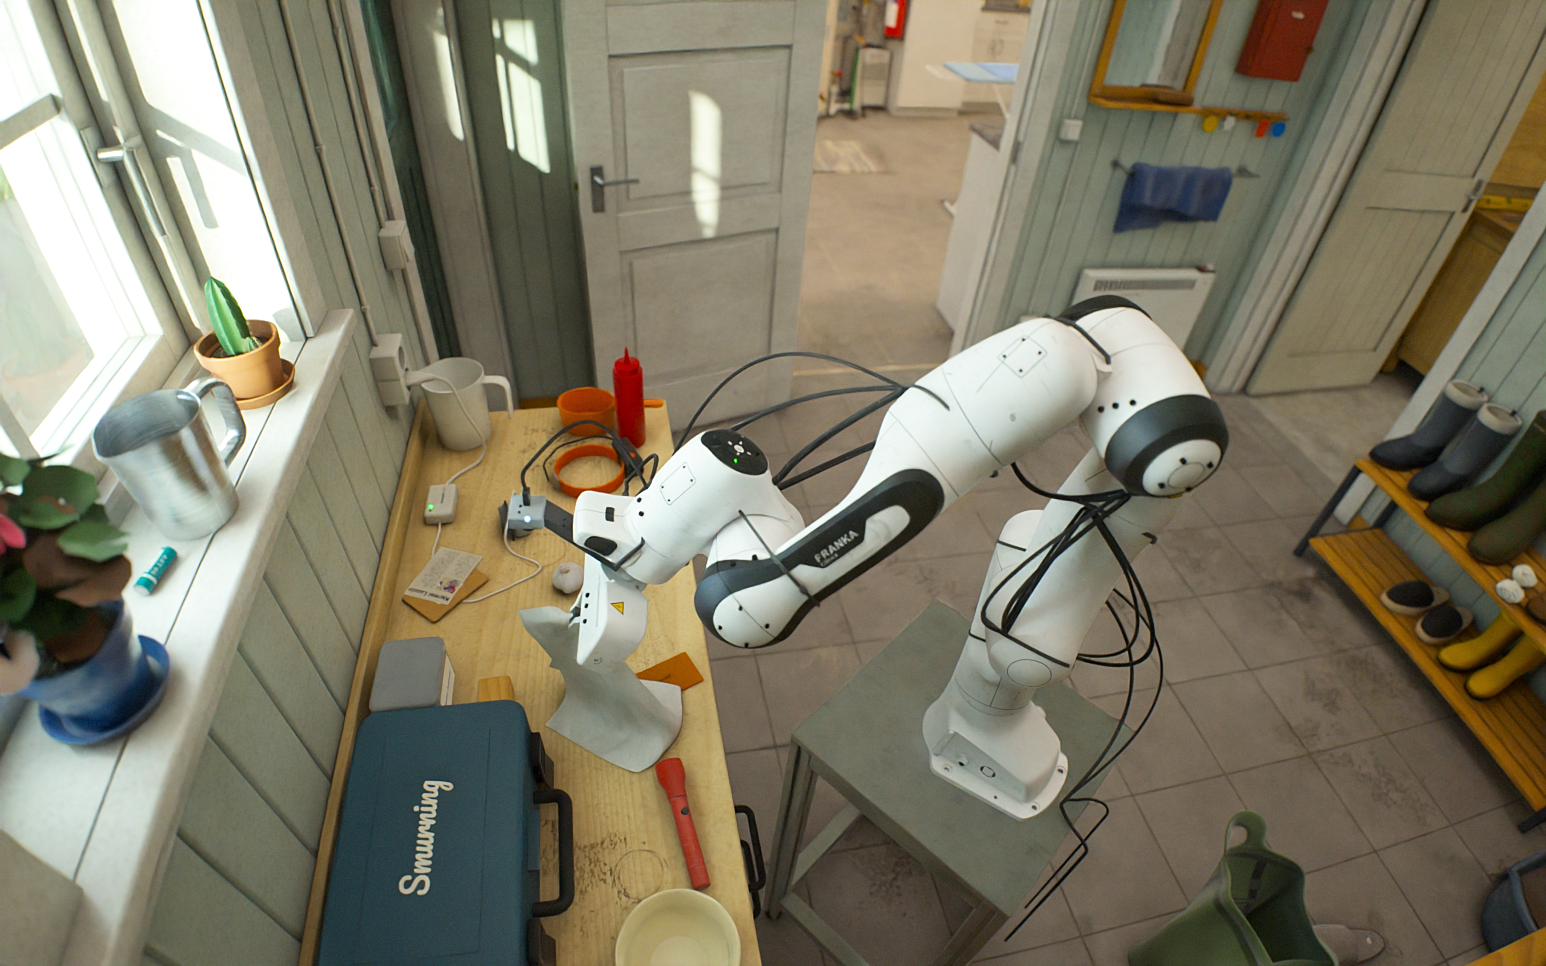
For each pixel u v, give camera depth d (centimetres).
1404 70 240.8
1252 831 145.2
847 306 379.4
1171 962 144.9
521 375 290.5
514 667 107.8
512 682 105.9
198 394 65.9
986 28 621.1
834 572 67.7
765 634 70.1
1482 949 157.1
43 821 46.1
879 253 428.8
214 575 63.6
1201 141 270.4
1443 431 219.2
